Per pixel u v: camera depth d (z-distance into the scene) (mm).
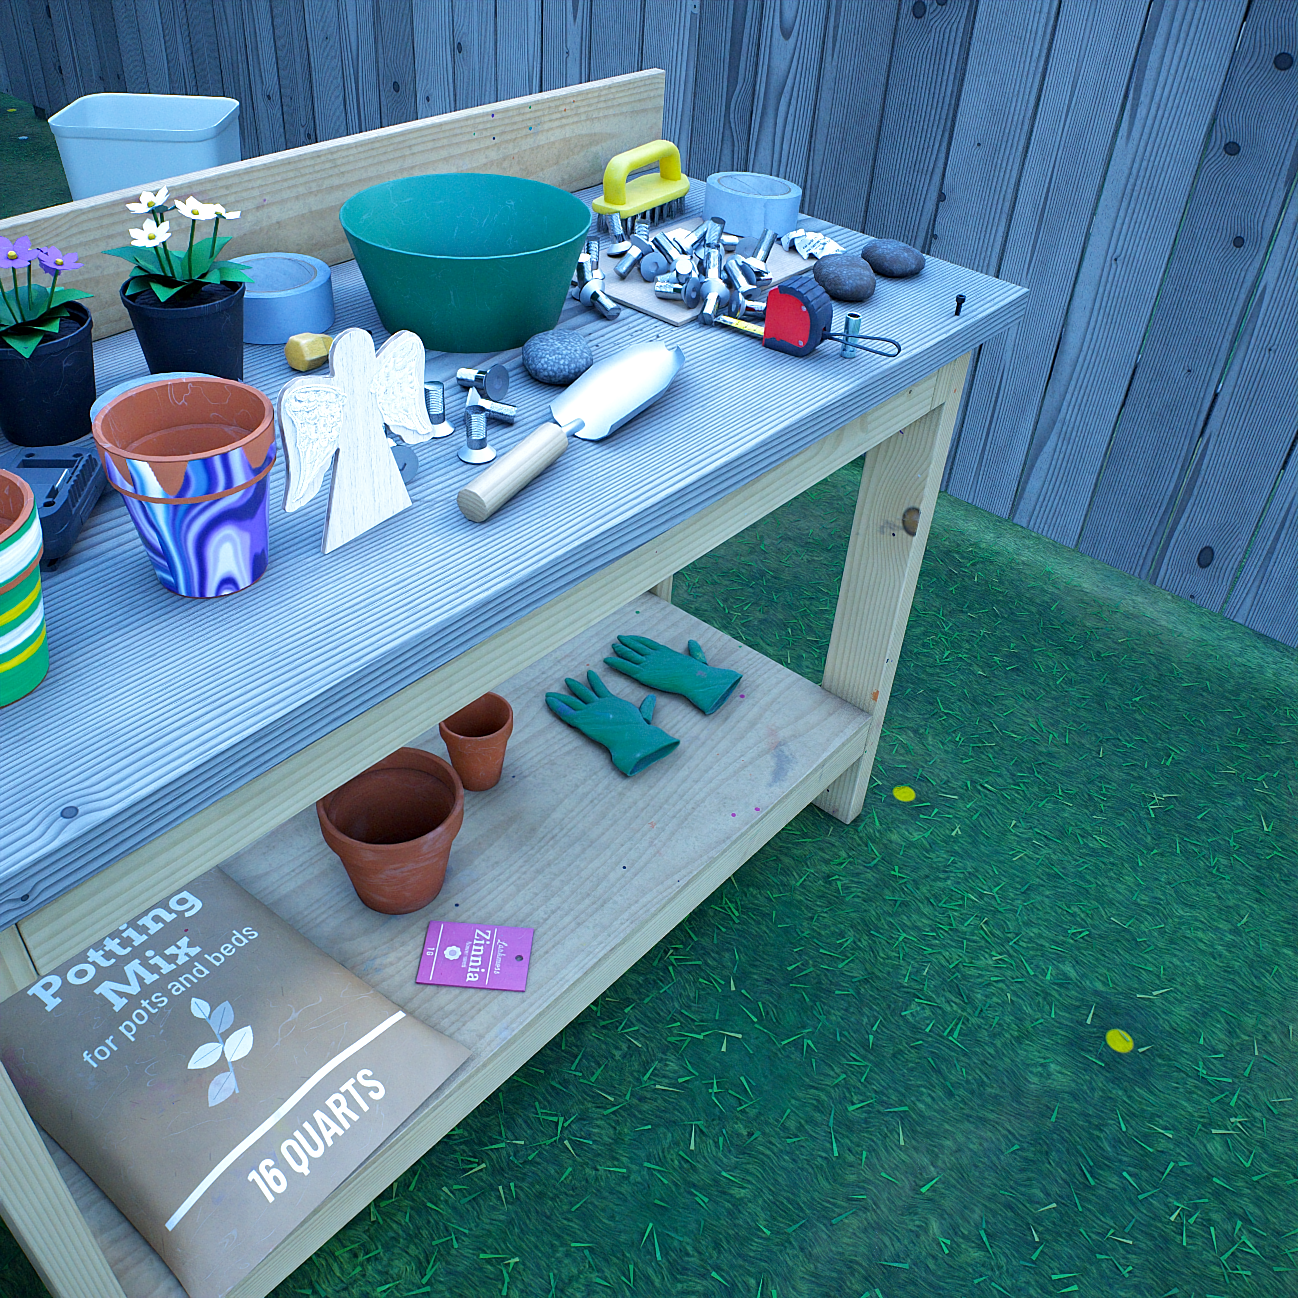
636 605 1811
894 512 1469
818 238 1309
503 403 981
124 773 656
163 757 668
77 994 1152
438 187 1176
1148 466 2145
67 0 3813
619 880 1393
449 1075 1175
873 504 1485
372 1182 1135
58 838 617
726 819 1479
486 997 1258
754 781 1534
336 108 3170
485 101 2806
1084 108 1936
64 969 1176
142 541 767
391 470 851
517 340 1096
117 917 719
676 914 1422
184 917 1232
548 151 1391
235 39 3321
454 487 908
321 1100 1104
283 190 1146
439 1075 1172
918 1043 1497
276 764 717
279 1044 1127
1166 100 1848
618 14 2450
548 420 999
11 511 689
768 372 1095
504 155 1342
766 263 1294
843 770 1659
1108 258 2023
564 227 1156
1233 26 1738
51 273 1008
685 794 1508
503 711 1473
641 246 1221
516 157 1358
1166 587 2228
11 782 645
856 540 1529
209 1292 995
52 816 629
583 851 1425
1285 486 1998
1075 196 2012
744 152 2406
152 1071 1096
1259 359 1934
